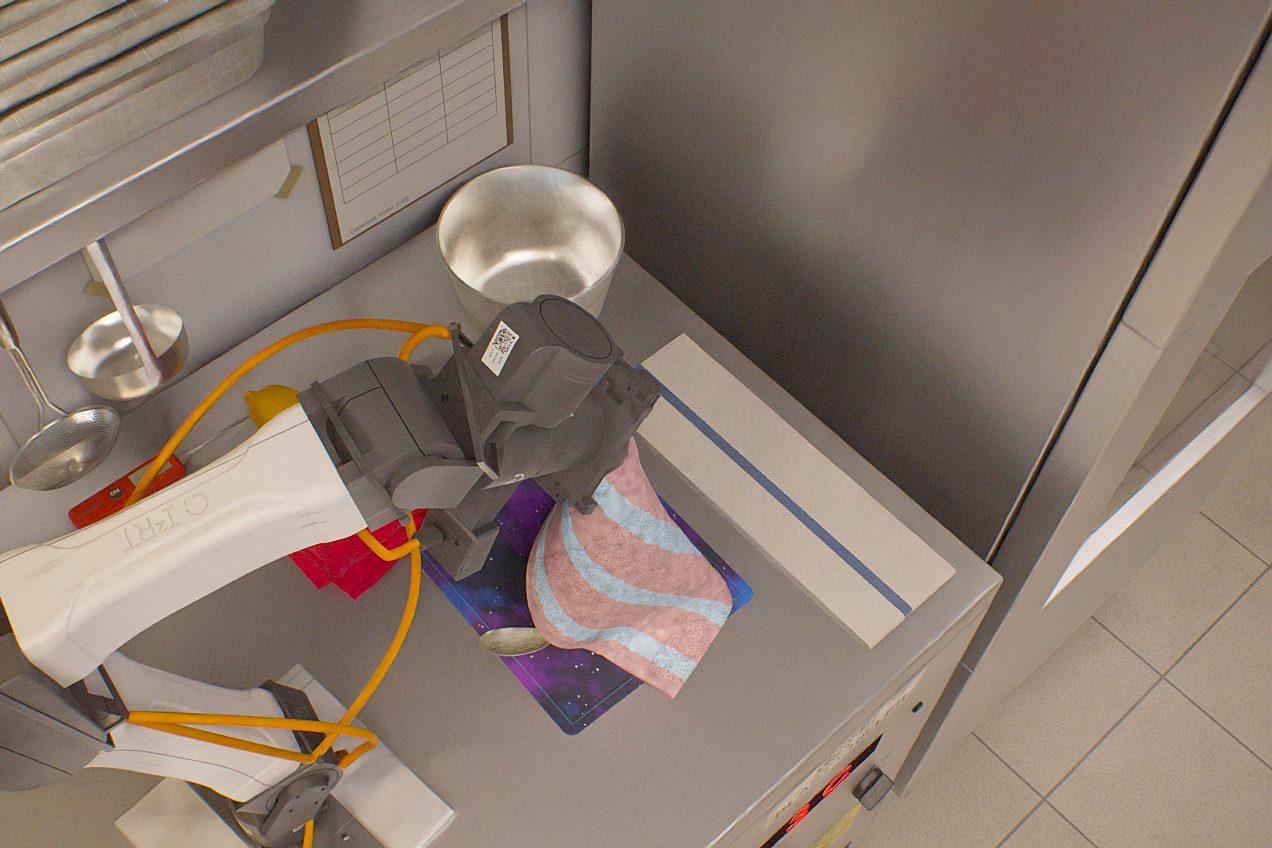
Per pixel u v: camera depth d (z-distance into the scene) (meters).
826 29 1.157
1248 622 2.330
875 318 1.335
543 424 0.813
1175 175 0.973
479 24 0.878
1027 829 2.125
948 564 1.270
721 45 1.275
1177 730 2.221
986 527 1.395
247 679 1.195
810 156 1.269
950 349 1.275
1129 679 2.265
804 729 1.191
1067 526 1.334
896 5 1.082
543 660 1.213
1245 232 0.999
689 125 1.386
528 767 1.163
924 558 1.273
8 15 0.656
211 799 1.119
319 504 0.751
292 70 0.814
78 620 0.728
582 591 1.108
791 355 1.487
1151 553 2.119
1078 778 2.172
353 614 1.232
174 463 1.288
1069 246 1.089
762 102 1.277
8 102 0.695
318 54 0.822
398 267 1.445
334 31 0.833
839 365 1.428
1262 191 0.947
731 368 1.392
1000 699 1.978
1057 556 1.422
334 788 1.137
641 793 1.155
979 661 1.559
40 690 0.724
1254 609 2.343
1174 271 1.026
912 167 1.174
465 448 0.800
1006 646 1.621
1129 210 1.023
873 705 1.230
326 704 1.176
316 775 1.014
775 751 1.179
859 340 1.376
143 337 1.153
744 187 1.376
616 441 0.899
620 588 1.112
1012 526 1.364
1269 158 0.912
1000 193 1.113
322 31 0.832
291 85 0.807
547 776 1.160
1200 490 2.006
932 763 1.905
